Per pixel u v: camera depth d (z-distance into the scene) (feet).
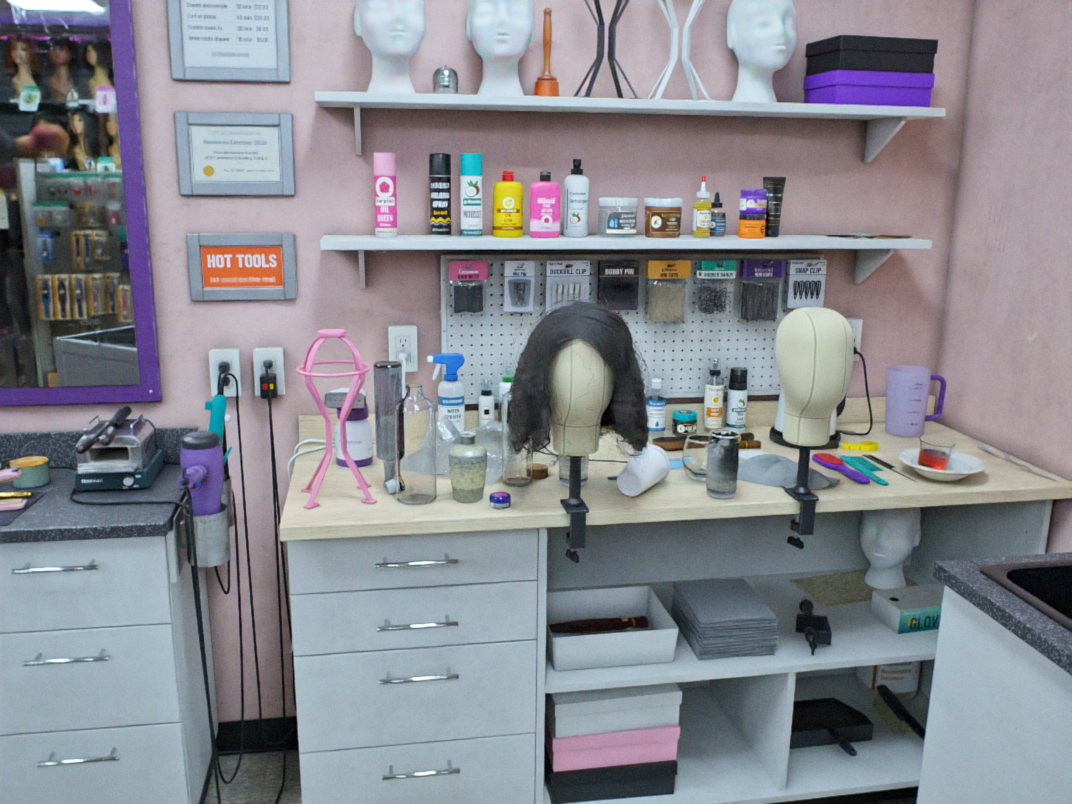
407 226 7.633
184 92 7.120
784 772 7.465
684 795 7.429
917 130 8.184
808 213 8.188
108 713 6.703
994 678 5.274
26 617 6.444
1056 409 7.211
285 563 8.110
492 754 6.900
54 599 6.449
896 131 7.687
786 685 7.307
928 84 7.446
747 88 7.441
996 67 7.769
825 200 8.188
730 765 7.815
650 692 7.266
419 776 6.677
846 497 6.657
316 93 6.665
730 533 8.703
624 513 6.384
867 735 8.151
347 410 6.338
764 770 7.751
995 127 7.811
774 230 7.822
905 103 7.462
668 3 7.157
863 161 8.165
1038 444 7.422
